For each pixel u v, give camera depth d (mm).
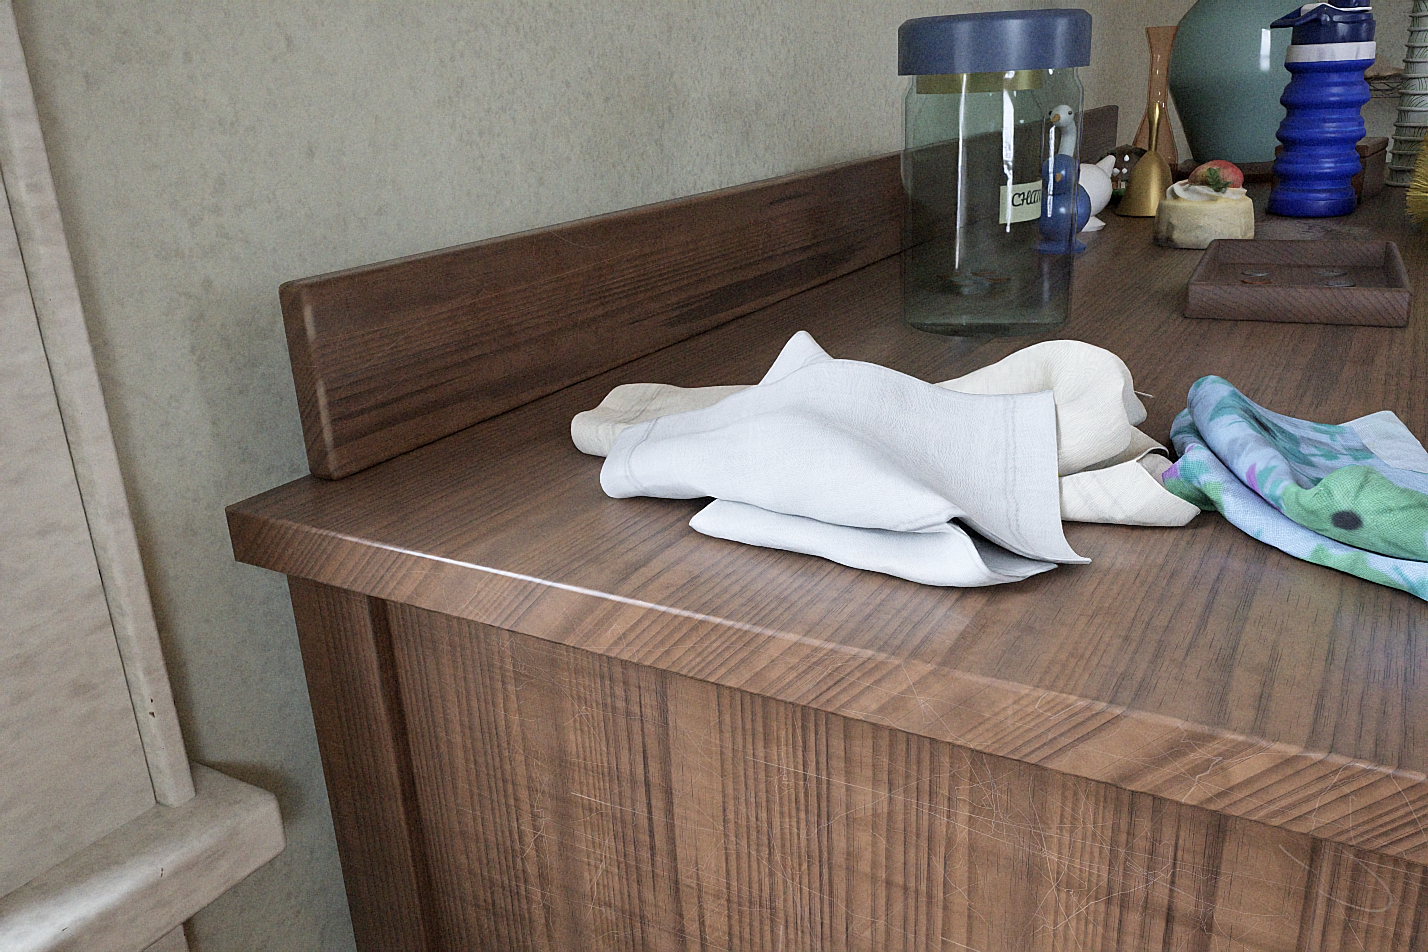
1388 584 341
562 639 386
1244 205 933
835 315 764
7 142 384
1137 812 327
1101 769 297
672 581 375
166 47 456
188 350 482
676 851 430
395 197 569
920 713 321
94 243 441
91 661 441
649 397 533
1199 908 326
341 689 495
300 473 541
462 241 613
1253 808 279
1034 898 354
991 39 607
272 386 521
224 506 507
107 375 453
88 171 436
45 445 415
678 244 690
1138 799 325
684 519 427
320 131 525
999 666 312
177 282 473
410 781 502
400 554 415
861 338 695
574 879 466
